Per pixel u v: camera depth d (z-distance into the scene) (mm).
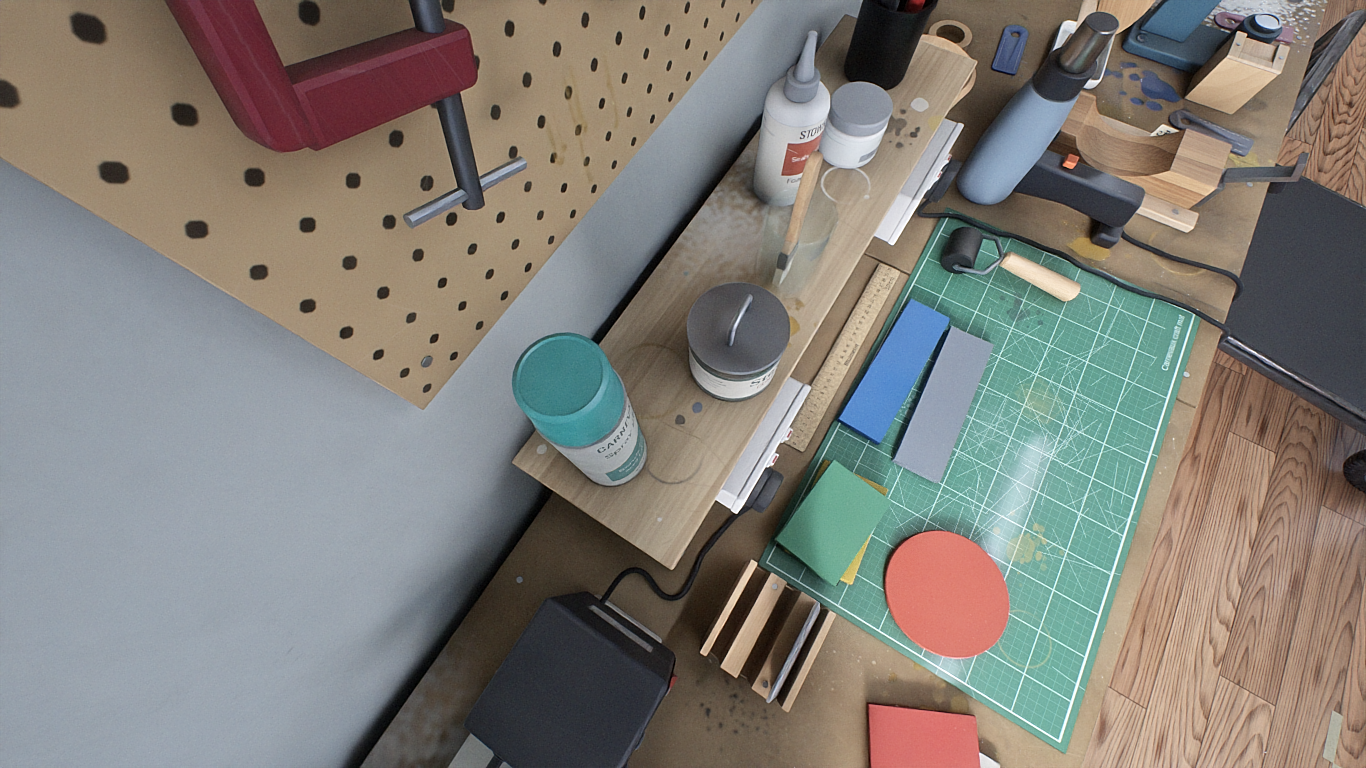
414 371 293
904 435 634
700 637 575
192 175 159
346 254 219
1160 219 733
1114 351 671
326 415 290
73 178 137
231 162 166
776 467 638
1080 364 666
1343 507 1434
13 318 161
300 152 183
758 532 612
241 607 309
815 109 461
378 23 183
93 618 233
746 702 552
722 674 562
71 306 172
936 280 718
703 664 566
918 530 603
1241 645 1328
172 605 266
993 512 607
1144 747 1261
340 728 507
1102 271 712
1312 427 1514
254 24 129
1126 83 831
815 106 461
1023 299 702
